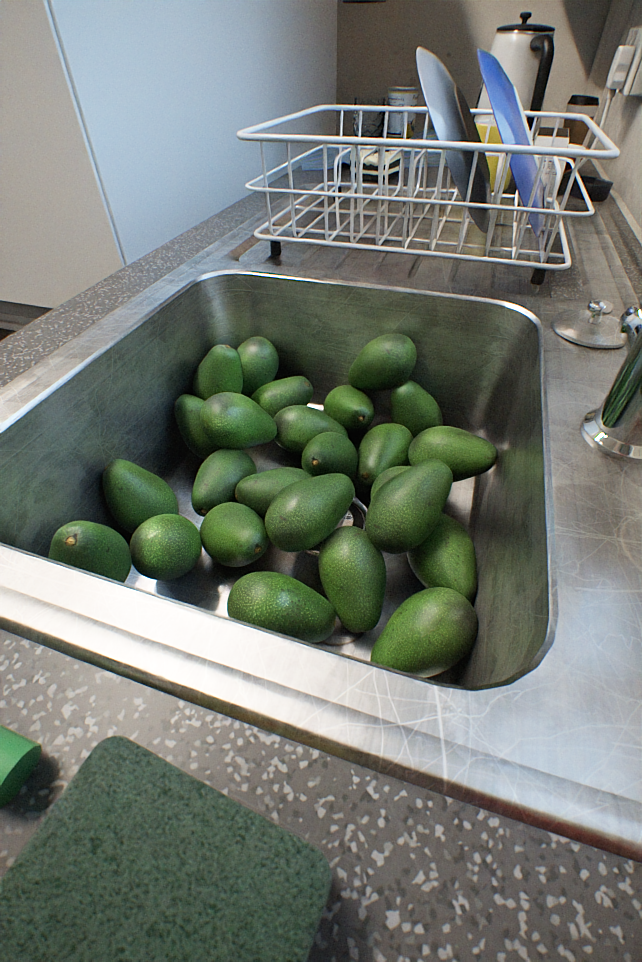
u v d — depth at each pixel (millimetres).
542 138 709
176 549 351
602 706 174
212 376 480
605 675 183
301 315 517
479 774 157
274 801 156
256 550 362
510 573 284
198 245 574
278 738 170
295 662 189
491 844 146
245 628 200
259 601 324
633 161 686
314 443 427
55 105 554
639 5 833
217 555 379
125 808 130
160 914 114
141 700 180
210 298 512
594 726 169
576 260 526
